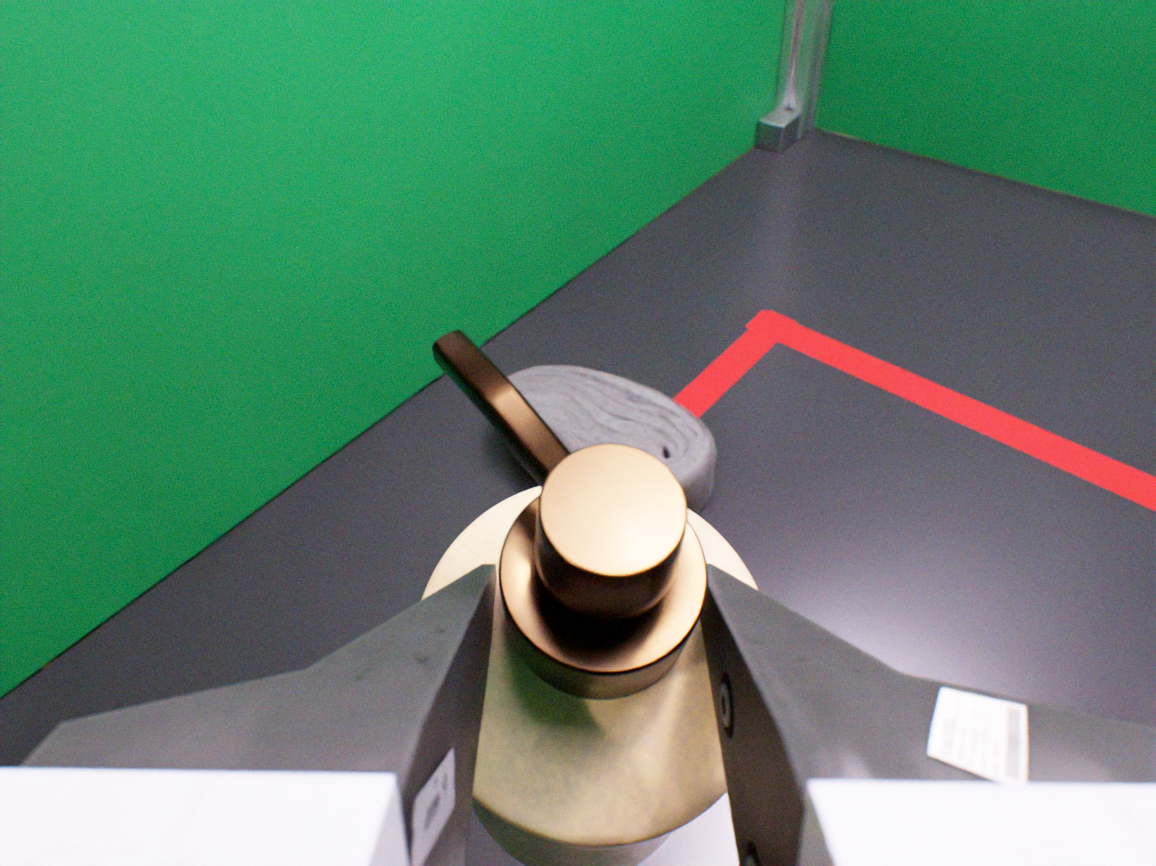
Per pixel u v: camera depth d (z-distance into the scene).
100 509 0.501
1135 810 0.056
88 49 0.375
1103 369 0.590
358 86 0.492
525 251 0.692
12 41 0.352
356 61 0.483
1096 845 0.053
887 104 0.835
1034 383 0.589
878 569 0.495
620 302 0.729
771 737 0.071
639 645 0.098
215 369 0.514
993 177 0.795
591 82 0.649
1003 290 0.670
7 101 0.362
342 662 0.085
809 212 0.794
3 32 0.348
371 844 0.055
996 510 0.515
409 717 0.072
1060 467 0.532
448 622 0.097
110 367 0.460
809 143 0.895
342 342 0.585
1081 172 0.736
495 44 0.556
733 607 0.100
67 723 0.072
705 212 0.820
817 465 0.561
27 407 0.436
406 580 0.538
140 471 0.509
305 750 0.067
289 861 0.054
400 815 0.063
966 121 0.785
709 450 0.512
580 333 0.704
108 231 0.423
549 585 0.093
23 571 0.482
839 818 0.056
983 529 0.506
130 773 0.062
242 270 0.494
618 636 0.098
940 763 0.064
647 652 0.097
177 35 0.401
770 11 0.797
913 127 0.830
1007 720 0.068
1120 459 0.530
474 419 0.643
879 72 0.820
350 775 0.061
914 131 0.832
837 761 0.064
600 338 0.696
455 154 0.578
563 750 0.111
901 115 0.832
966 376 0.604
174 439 0.517
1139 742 0.065
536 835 0.114
